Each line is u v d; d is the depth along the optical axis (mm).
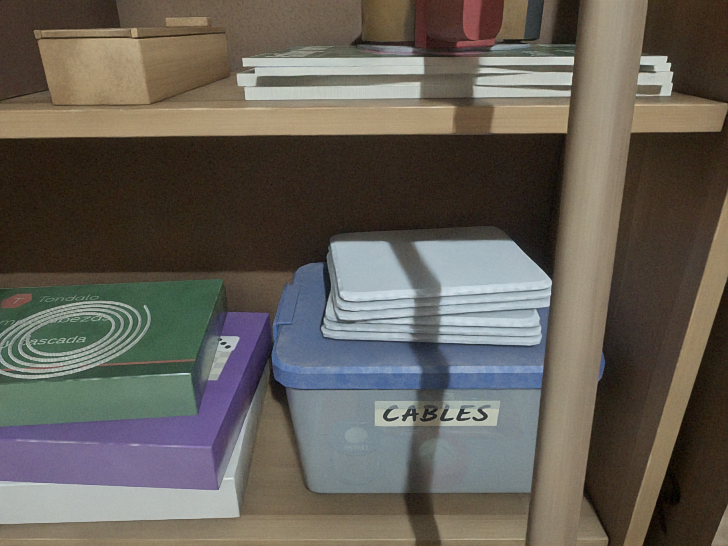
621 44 183
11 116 330
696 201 360
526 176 620
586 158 196
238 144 607
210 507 507
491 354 457
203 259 668
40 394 470
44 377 468
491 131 332
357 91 358
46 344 519
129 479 479
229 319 654
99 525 507
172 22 490
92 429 478
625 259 458
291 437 613
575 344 214
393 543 493
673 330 387
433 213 640
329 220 645
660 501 465
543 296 466
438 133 334
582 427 225
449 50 404
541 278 469
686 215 371
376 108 327
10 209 641
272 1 544
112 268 674
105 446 463
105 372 476
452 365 443
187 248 662
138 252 665
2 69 371
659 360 406
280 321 504
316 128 332
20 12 391
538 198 632
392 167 617
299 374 442
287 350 466
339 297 461
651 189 416
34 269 675
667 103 327
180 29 391
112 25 535
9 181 627
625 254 458
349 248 535
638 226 436
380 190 629
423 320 463
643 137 427
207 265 672
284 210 640
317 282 595
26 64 398
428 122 330
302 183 626
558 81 352
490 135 601
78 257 668
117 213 643
